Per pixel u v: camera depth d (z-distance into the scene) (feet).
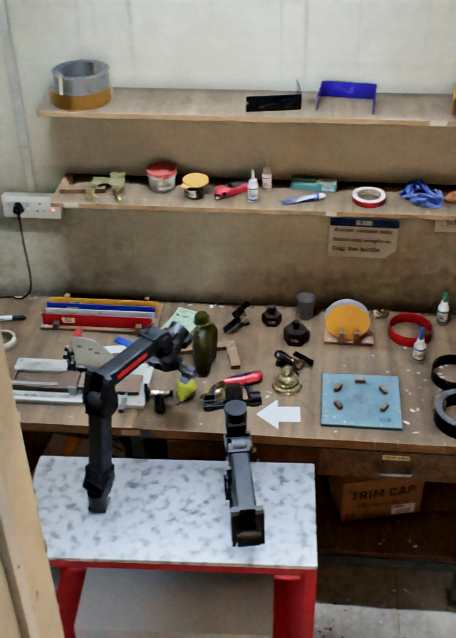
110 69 9.451
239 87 9.422
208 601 9.338
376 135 9.580
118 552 8.147
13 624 4.320
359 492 10.285
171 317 10.789
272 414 9.350
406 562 10.179
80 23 9.195
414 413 9.326
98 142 9.961
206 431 9.167
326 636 10.163
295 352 9.970
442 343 10.276
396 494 10.395
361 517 10.562
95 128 9.866
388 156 9.707
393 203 9.504
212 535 8.285
